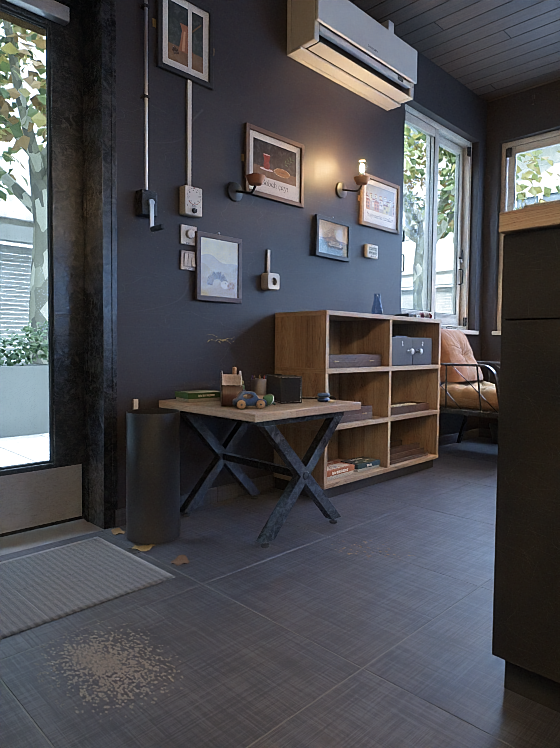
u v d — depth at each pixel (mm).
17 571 1735
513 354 1072
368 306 3326
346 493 2709
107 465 2144
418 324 3355
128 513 2019
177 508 2054
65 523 2215
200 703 1112
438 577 1732
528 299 1049
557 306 1013
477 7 3134
